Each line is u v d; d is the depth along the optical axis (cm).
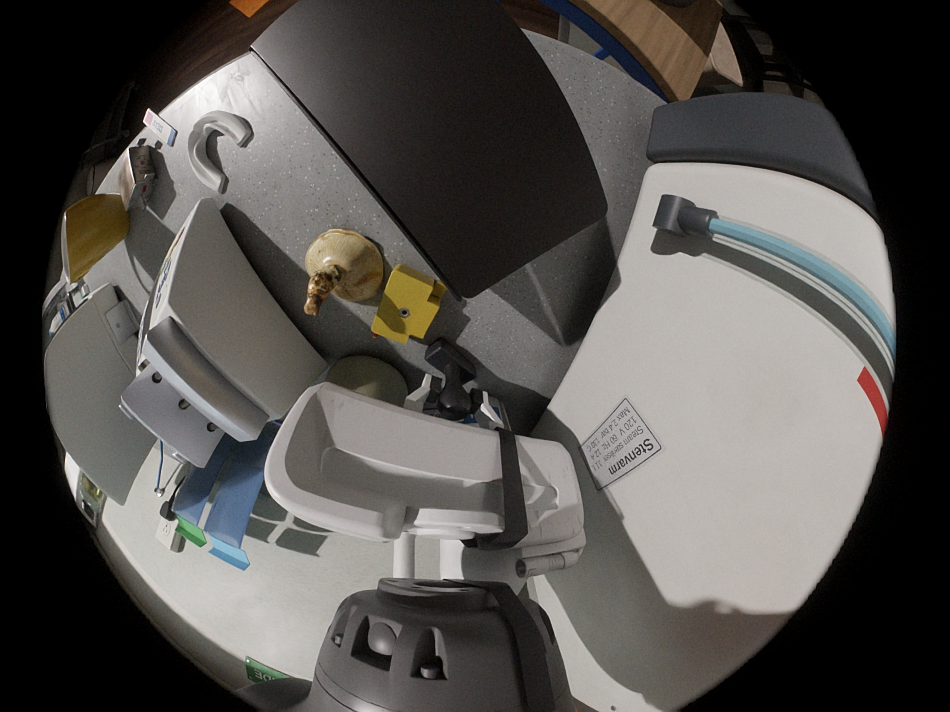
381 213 12.6
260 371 11.3
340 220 12.3
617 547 9.8
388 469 8.8
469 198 6.3
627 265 12.5
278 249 12.4
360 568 21.2
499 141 5.2
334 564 20.6
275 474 5.5
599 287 18.0
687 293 8.2
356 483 7.6
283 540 20.7
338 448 8.3
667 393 9.4
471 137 5.1
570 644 8.3
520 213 6.8
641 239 11.0
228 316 9.6
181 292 6.2
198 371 7.1
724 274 6.0
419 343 19.6
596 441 15.0
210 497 19.7
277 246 12.3
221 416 8.0
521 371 23.7
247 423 9.5
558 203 6.6
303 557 19.7
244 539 17.4
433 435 11.3
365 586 19.0
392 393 18.1
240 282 10.8
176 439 7.0
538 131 5.1
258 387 10.8
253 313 11.7
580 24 6.8
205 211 7.5
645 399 10.9
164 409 6.8
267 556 17.2
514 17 32.2
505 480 9.9
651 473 9.3
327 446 8.1
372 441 9.4
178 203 7.1
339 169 10.3
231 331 9.6
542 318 19.5
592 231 14.7
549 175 6.0
